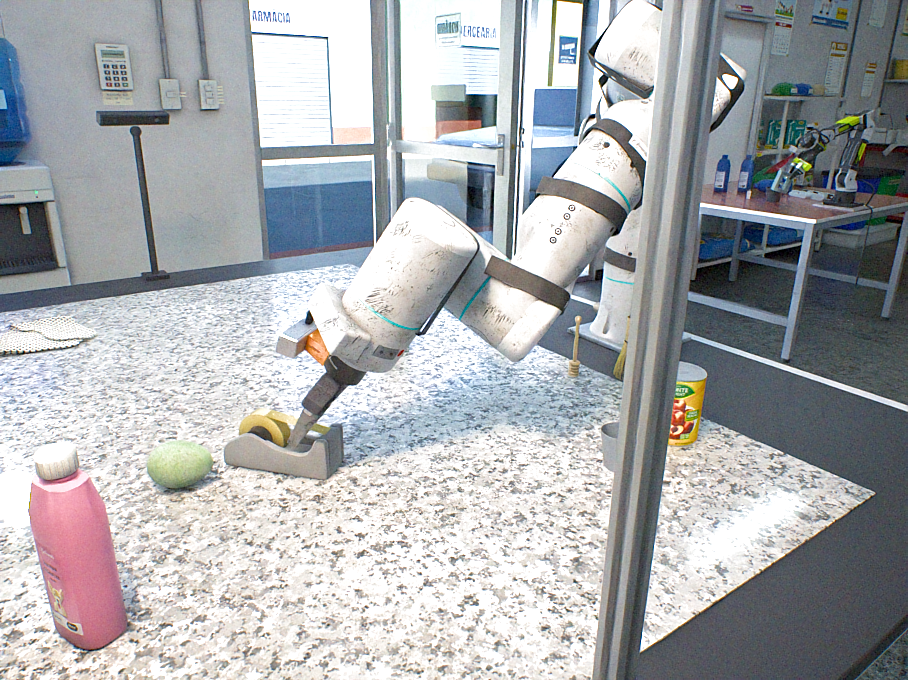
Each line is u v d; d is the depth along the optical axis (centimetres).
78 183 269.4
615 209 80.7
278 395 109.6
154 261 177.2
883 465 91.1
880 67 637.4
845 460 92.3
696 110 30.5
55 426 98.4
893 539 75.7
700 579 68.7
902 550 73.8
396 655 58.9
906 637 161.0
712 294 444.2
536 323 79.0
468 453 92.5
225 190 304.8
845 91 610.5
